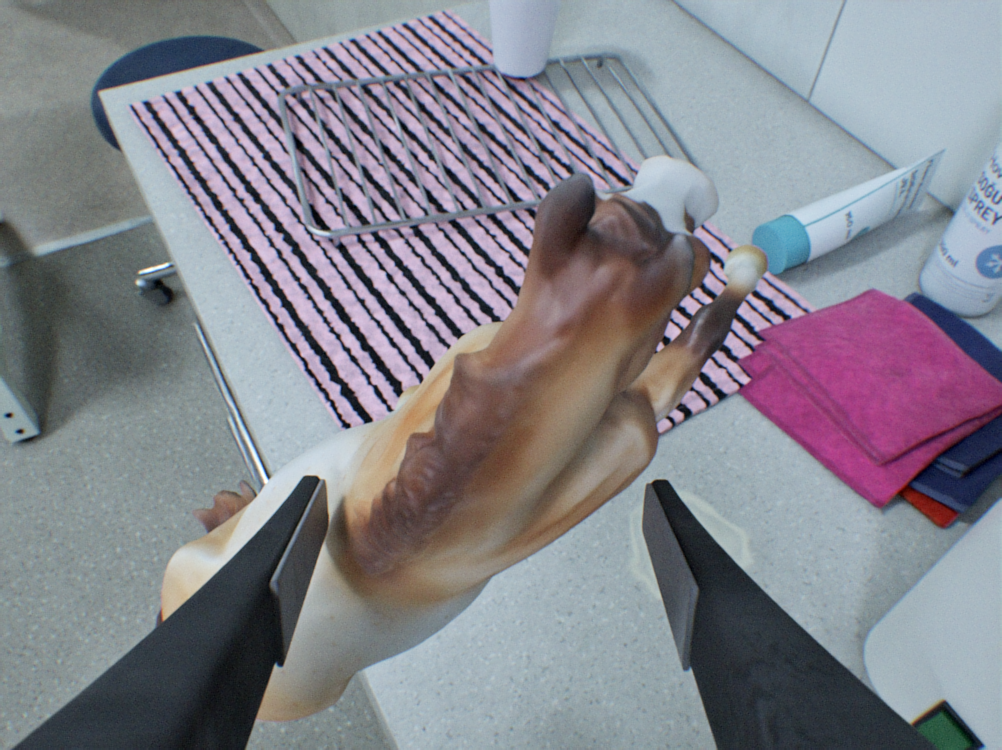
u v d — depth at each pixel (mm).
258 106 768
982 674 369
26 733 1275
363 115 765
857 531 517
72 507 1518
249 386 572
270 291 622
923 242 688
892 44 705
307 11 2172
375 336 598
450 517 118
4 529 1486
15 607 1398
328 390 566
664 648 467
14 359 1727
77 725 90
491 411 97
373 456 151
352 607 165
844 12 736
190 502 1533
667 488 154
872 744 89
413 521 118
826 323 607
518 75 786
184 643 105
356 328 602
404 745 430
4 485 1542
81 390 1683
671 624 134
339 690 183
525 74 786
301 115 762
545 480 111
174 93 777
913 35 686
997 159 557
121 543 1477
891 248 682
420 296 624
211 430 1633
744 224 695
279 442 544
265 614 119
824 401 564
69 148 2168
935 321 609
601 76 827
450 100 785
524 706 444
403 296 624
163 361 1737
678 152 753
